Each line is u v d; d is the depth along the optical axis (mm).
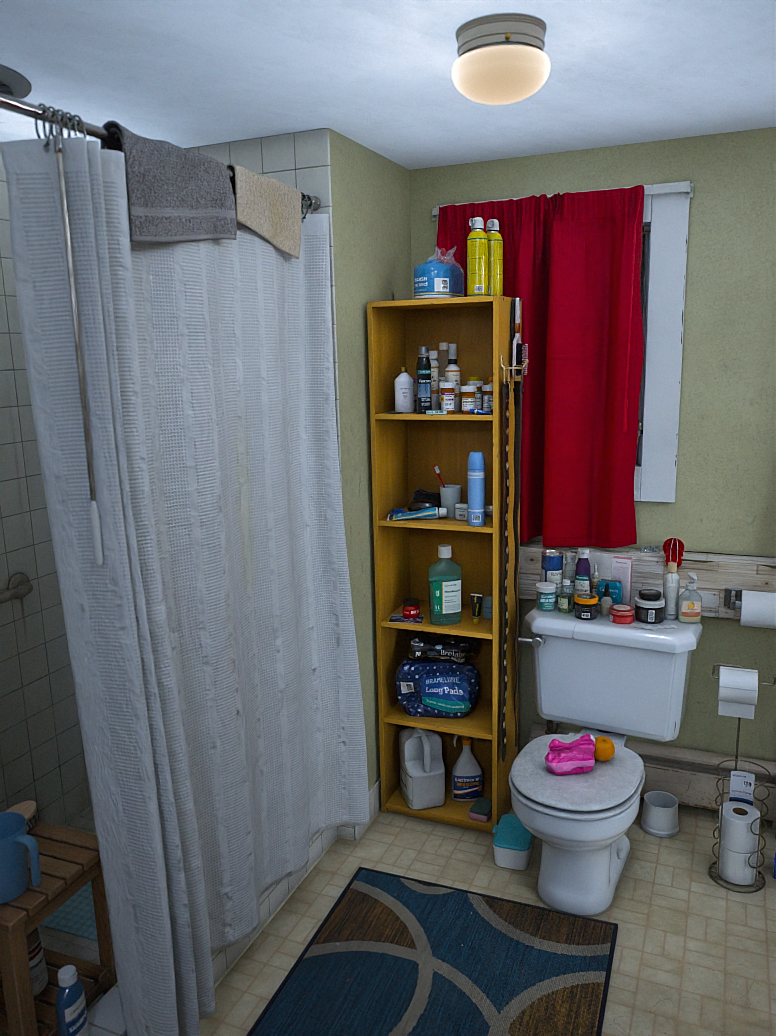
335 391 2392
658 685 2434
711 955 2139
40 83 1831
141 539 1638
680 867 2502
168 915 1645
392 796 2876
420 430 2798
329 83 1879
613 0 1466
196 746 1937
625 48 1704
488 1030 1908
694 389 2577
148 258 1697
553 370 2615
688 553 2657
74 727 2752
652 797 2746
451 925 2259
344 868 2538
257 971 2122
